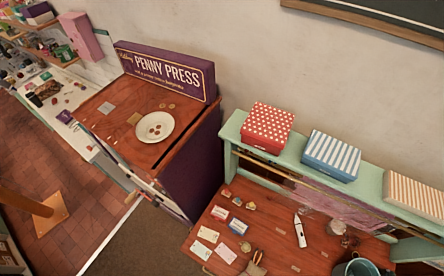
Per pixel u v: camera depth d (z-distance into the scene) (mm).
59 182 1957
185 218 1089
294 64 548
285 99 663
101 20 878
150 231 1651
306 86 579
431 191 434
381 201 459
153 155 538
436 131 421
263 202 963
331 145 523
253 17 507
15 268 1186
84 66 1442
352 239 797
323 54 477
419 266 900
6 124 2637
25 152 2243
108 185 1953
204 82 586
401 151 528
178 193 712
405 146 508
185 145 612
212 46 662
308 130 705
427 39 305
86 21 919
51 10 1032
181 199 764
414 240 639
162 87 735
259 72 641
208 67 548
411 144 492
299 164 553
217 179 1167
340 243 799
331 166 481
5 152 2244
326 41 447
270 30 510
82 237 1579
